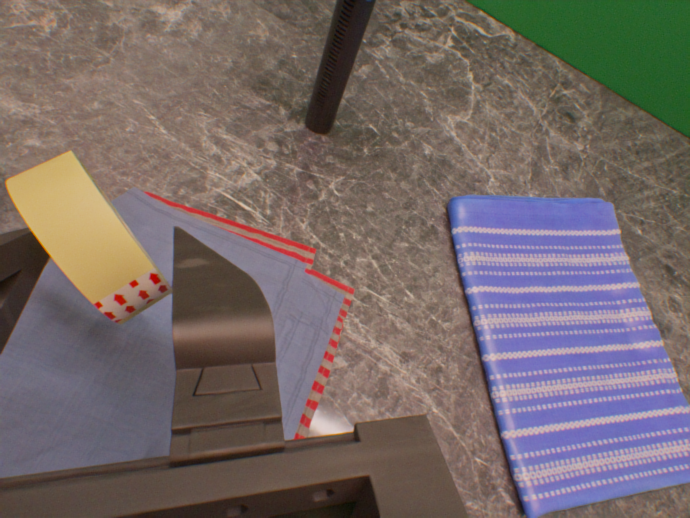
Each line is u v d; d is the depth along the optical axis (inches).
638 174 17.73
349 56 11.04
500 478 10.46
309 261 11.41
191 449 2.68
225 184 11.85
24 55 11.80
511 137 16.39
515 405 10.94
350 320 11.15
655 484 11.09
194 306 3.29
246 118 13.08
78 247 4.34
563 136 17.38
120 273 4.62
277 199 12.13
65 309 8.01
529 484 10.08
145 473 2.54
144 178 11.22
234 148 12.47
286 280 10.37
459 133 15.62
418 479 2.81
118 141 11.48
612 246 14.23
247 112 13.19
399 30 17.32
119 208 9.44
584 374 11.99
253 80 13.84
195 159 11.92
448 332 11.84
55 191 4.38
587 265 13.90
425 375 11.08
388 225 12.86
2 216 9.78
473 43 18.45
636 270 15.14
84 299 8.22
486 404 11.22
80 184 4.45
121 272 4.63
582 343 12.46
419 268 12.50
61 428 7.31
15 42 11.89
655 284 15.11
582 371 12.03
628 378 12.36
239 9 15.13
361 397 10.35
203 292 3.56
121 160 11.26
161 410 7.86
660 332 14.16
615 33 18.22
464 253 12.61
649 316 13.32
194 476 2.58
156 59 13.07
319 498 2.87
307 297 10.43
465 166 14.95
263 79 13.99
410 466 2.87
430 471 2.87
